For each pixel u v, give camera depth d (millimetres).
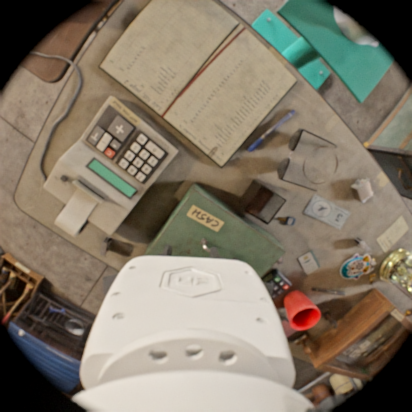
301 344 831
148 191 555
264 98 480
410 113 1046
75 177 453
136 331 80
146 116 490
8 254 1379
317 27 453
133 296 105
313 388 2099
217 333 70
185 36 425
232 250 531
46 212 555
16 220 1311
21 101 1055
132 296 105
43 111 1093
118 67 437
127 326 83
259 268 557
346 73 497
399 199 618
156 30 415
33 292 1444
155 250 516
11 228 1328
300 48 687
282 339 86
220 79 460
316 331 808
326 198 598
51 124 477
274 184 572
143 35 417
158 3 393
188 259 161
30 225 1331
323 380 2077
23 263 1433
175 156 528
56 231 578
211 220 498
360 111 1212
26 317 1476
